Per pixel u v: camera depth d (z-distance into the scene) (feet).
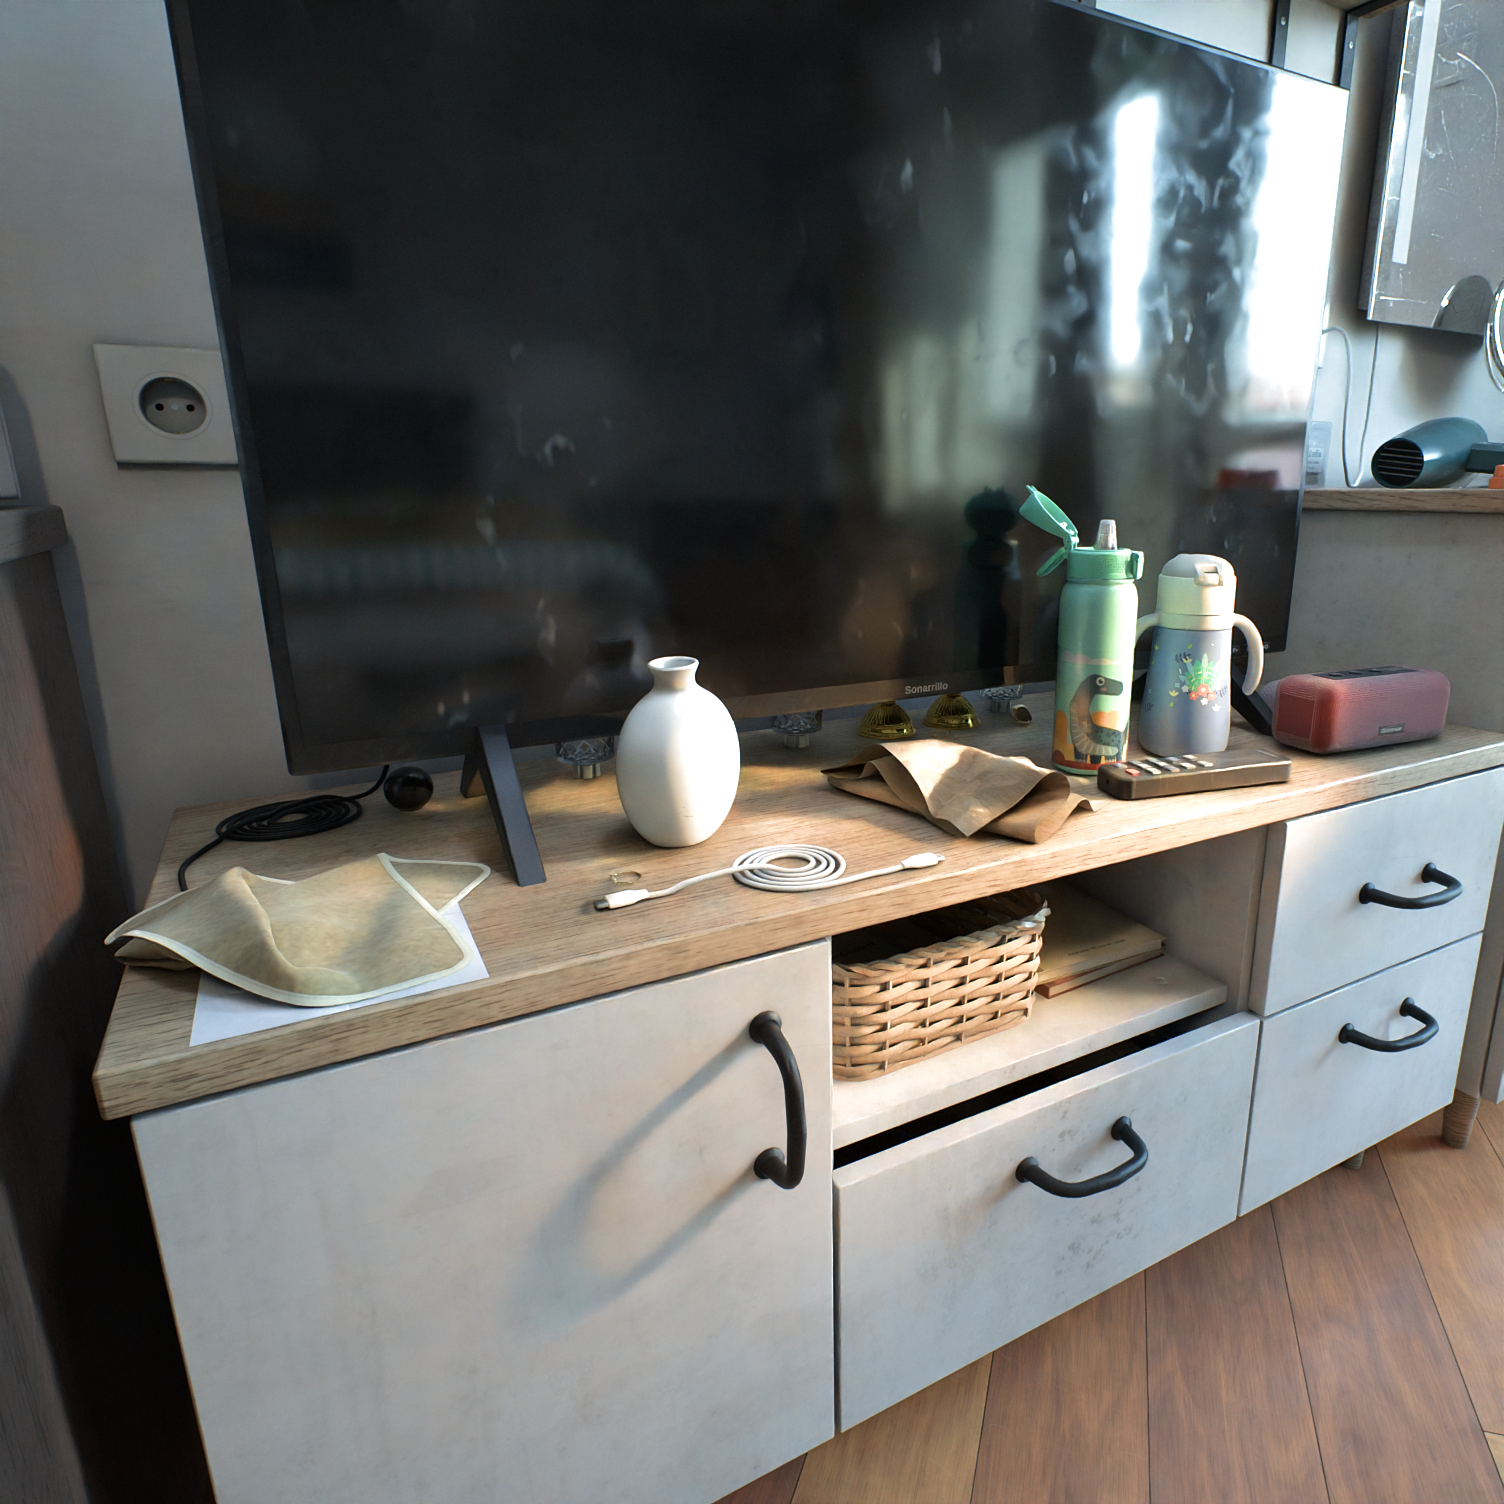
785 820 2.367
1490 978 3.474
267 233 1.792
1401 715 2.961
